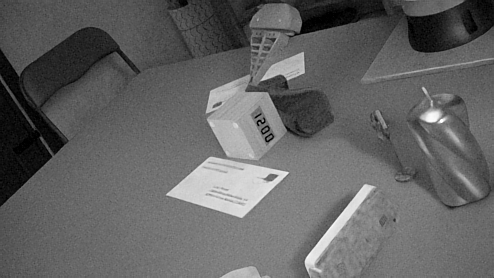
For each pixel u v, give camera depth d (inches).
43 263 49.86
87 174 59.65
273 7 50.31
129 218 49.69
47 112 135.54
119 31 150.67
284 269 37.15
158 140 58.90
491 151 37.63
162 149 57.01
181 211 47.20
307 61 58.67
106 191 55.13
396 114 45.17
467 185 34.09
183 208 47.41
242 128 47.28
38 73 105.24
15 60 131.28
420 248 33.85
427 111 33.22
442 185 34.89
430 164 34.89
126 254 45.75
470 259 31.81
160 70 74.07
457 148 33.36
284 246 38.83
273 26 49.57
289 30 48.57
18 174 130.10
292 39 64.41
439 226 34.54
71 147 66.80
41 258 50.63
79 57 108.52
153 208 49.32
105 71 146.94
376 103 47.53
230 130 48.24
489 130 39.27
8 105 129.46
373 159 42.04
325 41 60.51
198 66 69.78
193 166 51.97
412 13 48.85
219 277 39.14
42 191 60.97
